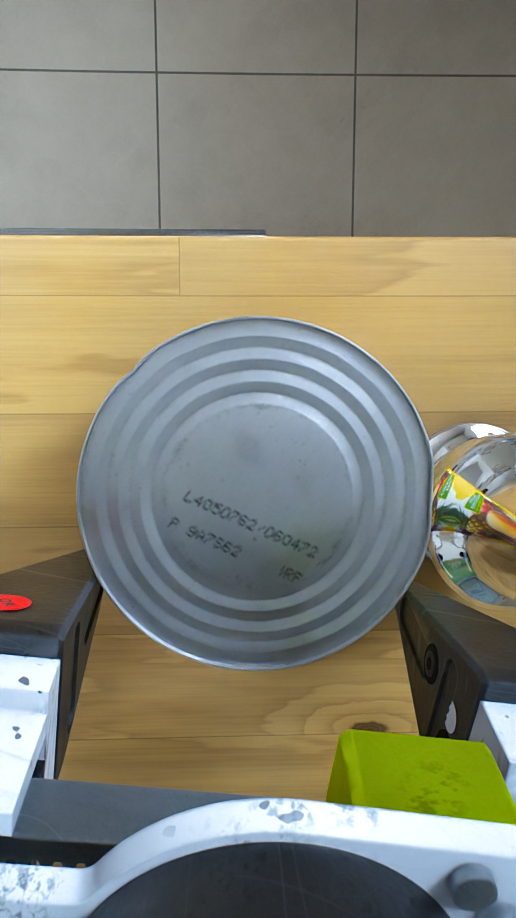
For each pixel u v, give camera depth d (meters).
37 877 0.091
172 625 0.154
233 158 1.097
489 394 0.251
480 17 1.084
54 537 0.253
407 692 0.265
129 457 0.148
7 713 0.111
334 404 0.148
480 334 0.248
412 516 0.152
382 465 0.151
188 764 0.266
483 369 0.250
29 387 0.245
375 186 1.111
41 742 0.110
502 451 0.205
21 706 0.112
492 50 1.091
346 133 1.099
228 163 1.098
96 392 0.246
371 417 0.149
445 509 0.207
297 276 0.243
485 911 0.090
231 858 0.084
